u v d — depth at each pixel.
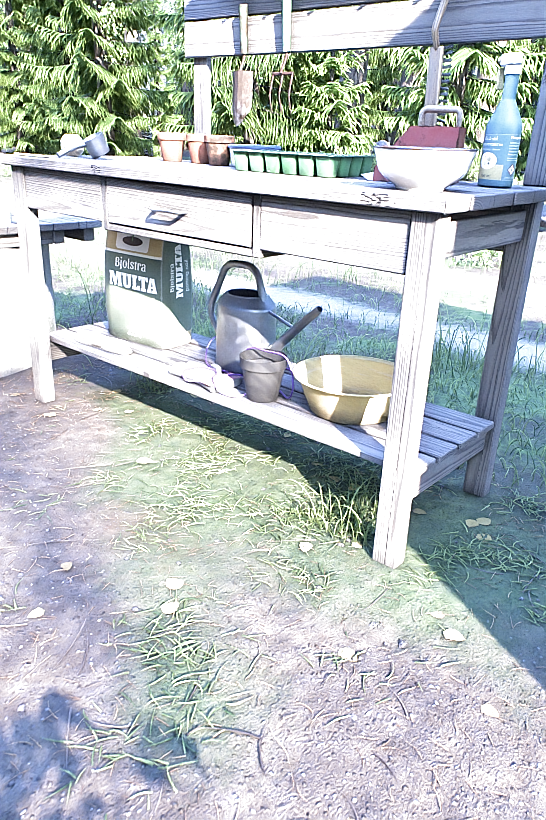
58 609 1.388
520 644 1.349
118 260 2.269
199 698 1.187
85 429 2.210
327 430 1.696
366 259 1.393
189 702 1.169
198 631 1.342
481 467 1.864
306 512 1.766
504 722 1.164
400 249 1.337
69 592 1.440
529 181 1.633
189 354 2.234
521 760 1.096
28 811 0.983
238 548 1.610
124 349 2.202
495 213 1.516
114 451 2.073
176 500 1.803
